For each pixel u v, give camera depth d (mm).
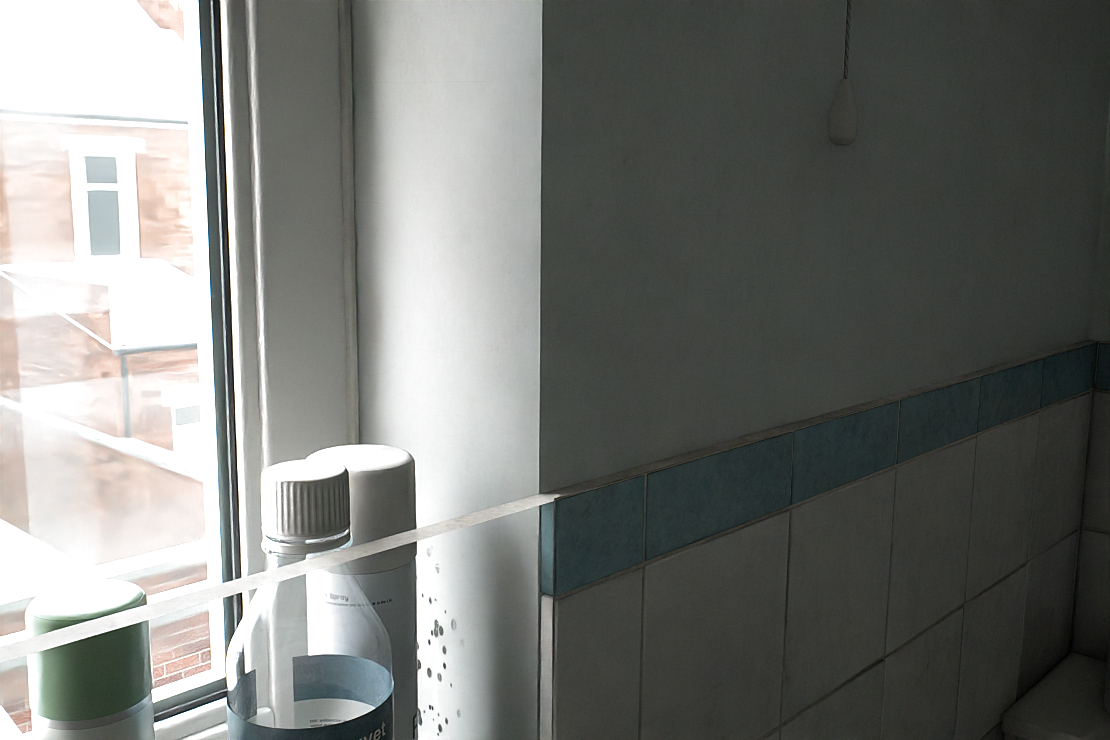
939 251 842
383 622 524
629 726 589
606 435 564
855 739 803
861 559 776
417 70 558
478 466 559
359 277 612
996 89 889
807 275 697
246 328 577
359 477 509
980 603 964
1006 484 978
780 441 673
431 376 577
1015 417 976
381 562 518
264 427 587
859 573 777
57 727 424
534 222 512
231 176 563
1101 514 1145
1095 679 1110
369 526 513
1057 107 997
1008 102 910
